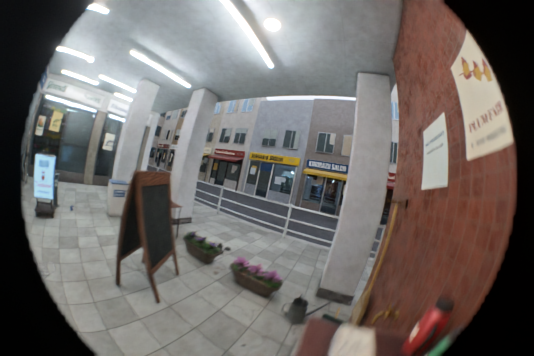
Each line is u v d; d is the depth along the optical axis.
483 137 0.185
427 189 0.568
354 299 1.380
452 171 0.377
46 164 0.748
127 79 2.249
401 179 0.946
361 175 1.435
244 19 1.029
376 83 1.414
